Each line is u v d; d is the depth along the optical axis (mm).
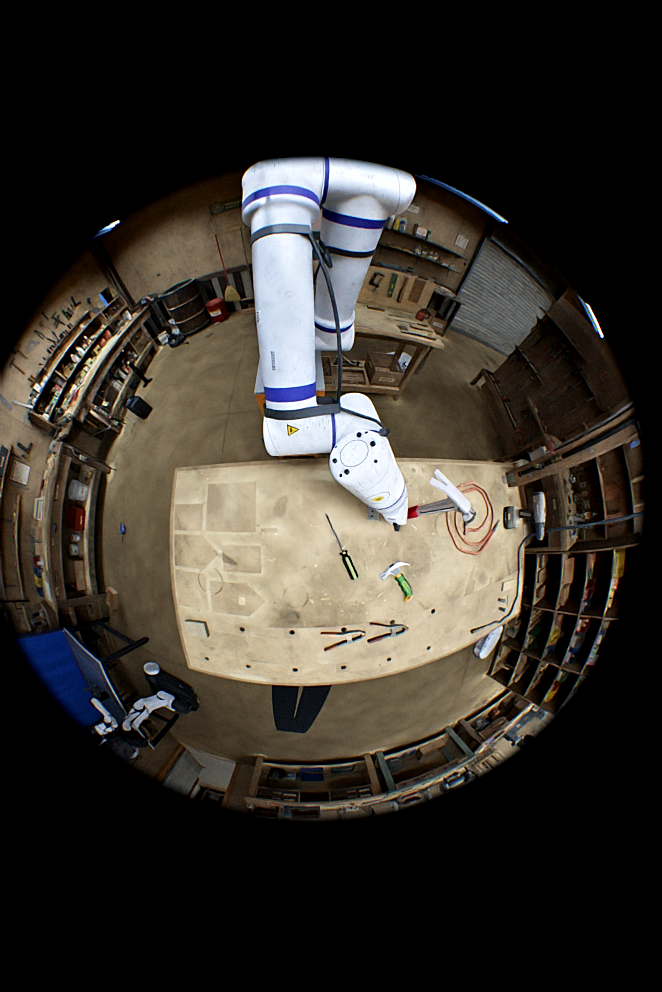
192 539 647
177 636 1236
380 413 1753
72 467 1192
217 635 561
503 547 635
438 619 575
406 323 987
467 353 2163
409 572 627
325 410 334
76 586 909
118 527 1459
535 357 811
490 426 1791
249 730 935
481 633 536
